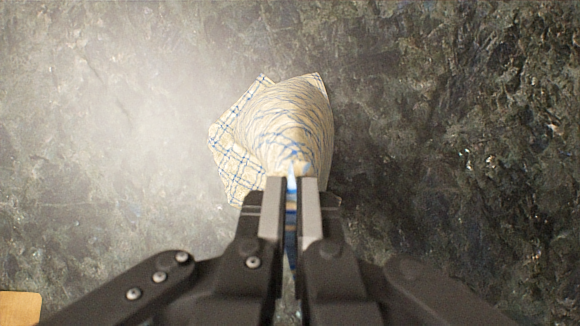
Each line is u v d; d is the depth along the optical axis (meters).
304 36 0.522
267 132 0.217
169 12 0.516
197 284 0.095
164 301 0.087
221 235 0.537
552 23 0.529
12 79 0.517
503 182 0.541
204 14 0.517
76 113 0.522
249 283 0.088
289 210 0.132
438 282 0.090
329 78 0.527
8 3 0.511
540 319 0.555
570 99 0.536
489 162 0.539
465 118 0.534
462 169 0.539
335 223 0.118
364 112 0.531
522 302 0.553
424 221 0.542
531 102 0.535
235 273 0.091
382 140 0.534
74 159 0.526
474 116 0.534
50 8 0.512
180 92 0.523
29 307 0.529
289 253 0.135
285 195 0.131
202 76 0.522
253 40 0.521
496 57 0.530
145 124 0.525
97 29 0.515
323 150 0.269
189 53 0.520
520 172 0.541
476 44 0.528
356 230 0.541
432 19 0.525
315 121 0.266
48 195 0.528
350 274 0.091
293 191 0.130
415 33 0.525
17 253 0.532
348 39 0.524
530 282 0.551
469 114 0.534
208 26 0.519
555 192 0.544
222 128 0.514
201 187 0.532
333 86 0.527
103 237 0.533
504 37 0.529
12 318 0.520
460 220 0.543
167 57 0.520
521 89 0.534
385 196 0.539
